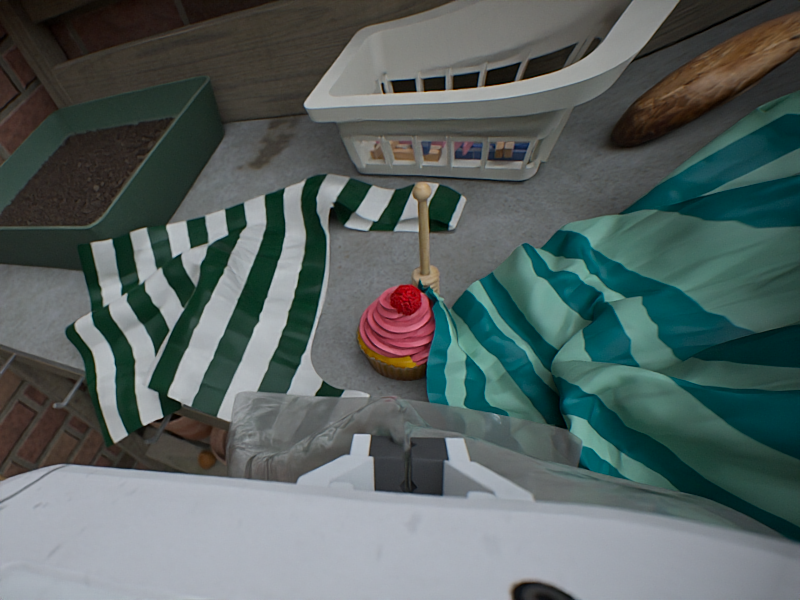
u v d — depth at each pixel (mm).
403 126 400
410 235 414
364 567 72
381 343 314
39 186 701
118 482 109
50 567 82
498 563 68
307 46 516
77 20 682
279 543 81
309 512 88
